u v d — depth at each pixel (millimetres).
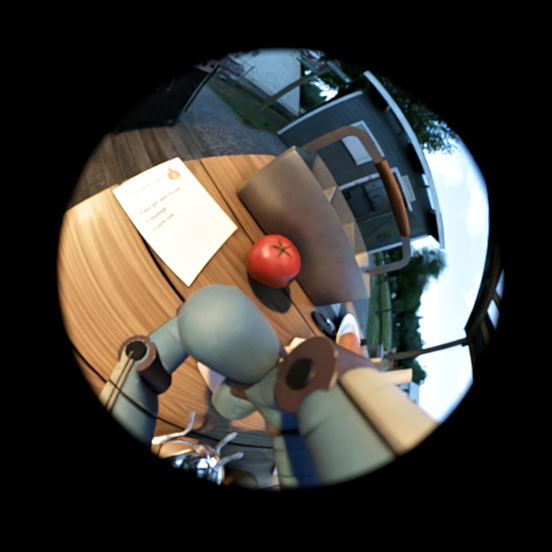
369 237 2747
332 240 200
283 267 168
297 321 252
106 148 320
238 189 202
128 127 411
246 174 236
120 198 78
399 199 168
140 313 89
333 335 322
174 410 75
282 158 152
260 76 1931
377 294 8268
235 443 100
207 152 1155
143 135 563
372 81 804
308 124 2304
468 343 843
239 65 402
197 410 92
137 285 93
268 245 170
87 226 51
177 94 427
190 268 138
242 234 204
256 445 113
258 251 168
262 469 90
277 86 2498
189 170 150
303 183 165
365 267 306
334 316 370
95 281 58
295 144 2763
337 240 197
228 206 198
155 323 99
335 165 2750
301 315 269
